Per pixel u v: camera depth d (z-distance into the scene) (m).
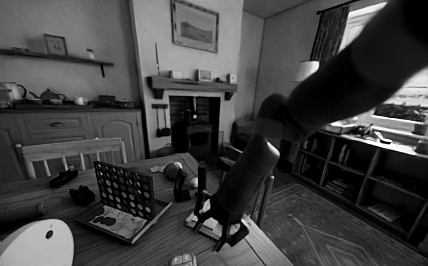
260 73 3.255
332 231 1.528
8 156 1.508
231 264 0.467
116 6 1.916
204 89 2.256
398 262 1.308
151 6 1.809
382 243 1.459
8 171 1.536
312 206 1.823
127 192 0.567
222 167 0.367
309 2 2.353
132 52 2.111
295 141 0.294
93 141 0.930
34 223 0.325
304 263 1.230
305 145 2.252
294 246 1.350
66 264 0.395
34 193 0.686
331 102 0.164
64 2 1.707
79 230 0.539
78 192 0.656
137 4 1.744
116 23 1.956
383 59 0.109
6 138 1.470
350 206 1.851
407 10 0.093
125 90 2.188
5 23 1.554
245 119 3.512
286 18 2.667
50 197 0.669
